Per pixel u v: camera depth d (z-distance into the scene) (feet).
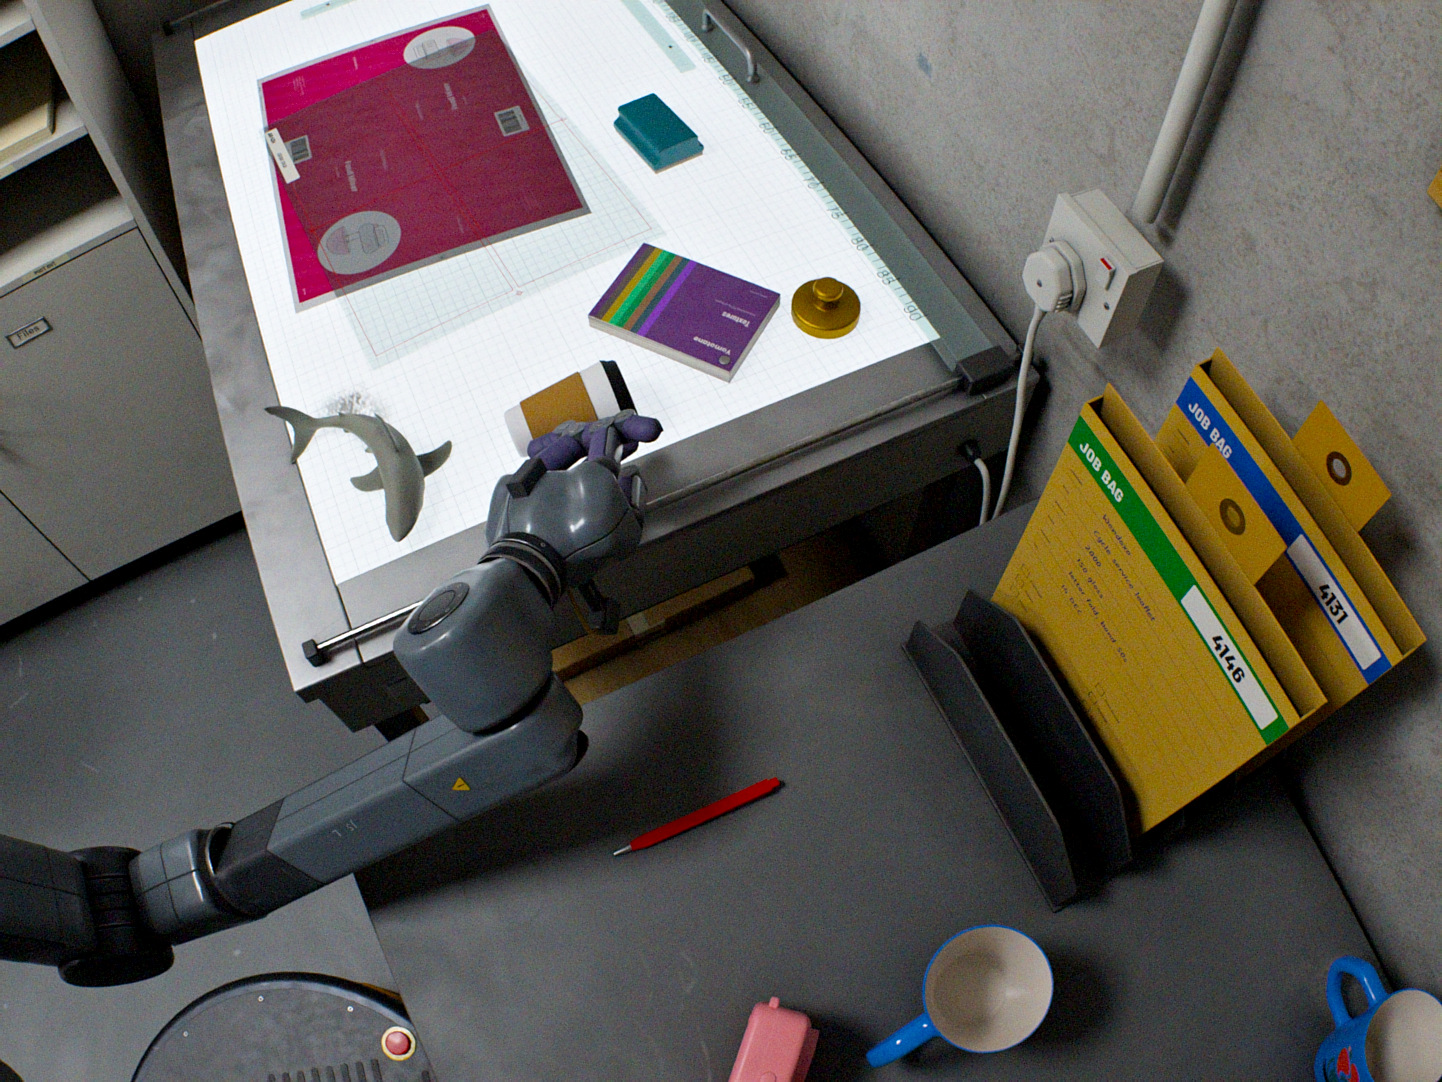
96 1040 4.974
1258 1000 2.446
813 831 2.740
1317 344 2.107
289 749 5.794
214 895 2.416
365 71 4.040
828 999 2.535
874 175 3.637
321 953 5.258
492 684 2.159
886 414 3.165
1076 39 2.419
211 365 3.345
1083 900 2.616
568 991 2.562
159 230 4.441
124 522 5.760
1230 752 2.007
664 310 3.291
